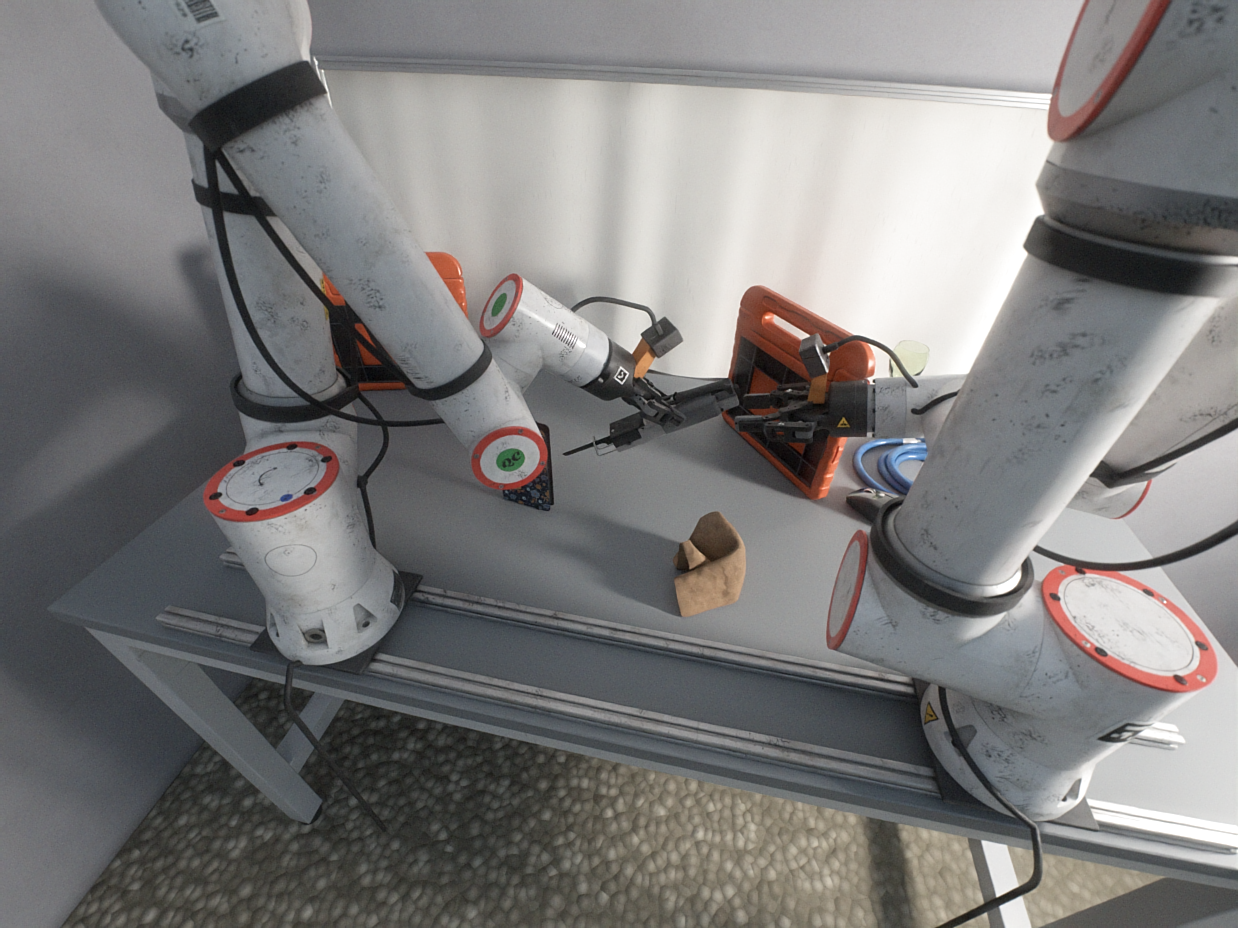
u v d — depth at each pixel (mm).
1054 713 405
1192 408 365
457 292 959
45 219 824
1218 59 191
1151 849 476
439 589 661
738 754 529
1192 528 1238
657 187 947
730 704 577
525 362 595
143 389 1020
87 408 926
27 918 926
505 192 1002
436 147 975
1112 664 367
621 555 744
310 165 337
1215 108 199
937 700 528
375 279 392
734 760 531
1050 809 458
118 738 1061
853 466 927
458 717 579
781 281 1010
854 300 992
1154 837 477
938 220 893
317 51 966
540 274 1082
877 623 428
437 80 905
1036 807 458
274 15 307
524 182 981
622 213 979
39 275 828
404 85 919
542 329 579
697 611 667
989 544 355
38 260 823
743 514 819
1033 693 401
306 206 350
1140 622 396
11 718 870
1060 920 765
